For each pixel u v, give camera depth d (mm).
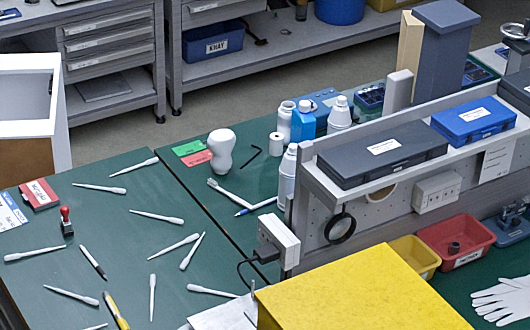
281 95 4456
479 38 4965
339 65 4694
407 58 2891
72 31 3703
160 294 2256
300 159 2014
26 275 2290
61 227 2411
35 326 2160
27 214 2470
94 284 2275
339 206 1953
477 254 2372
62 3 3653
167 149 2754
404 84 2471
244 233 2473
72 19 3712
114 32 3837
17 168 2773
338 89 4517
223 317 2066
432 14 2232
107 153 4043
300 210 2099
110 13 3797
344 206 2133
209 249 2389
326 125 2860
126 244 2392
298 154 2015
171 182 2599
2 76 3101
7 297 2339
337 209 1955
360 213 2239
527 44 2515
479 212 2494
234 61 4354
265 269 2368
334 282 1603
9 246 2370
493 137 2121
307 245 2199
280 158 2740
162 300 2241
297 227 2125
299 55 4483
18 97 3155
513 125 2146
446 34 2220
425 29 2252
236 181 2647
